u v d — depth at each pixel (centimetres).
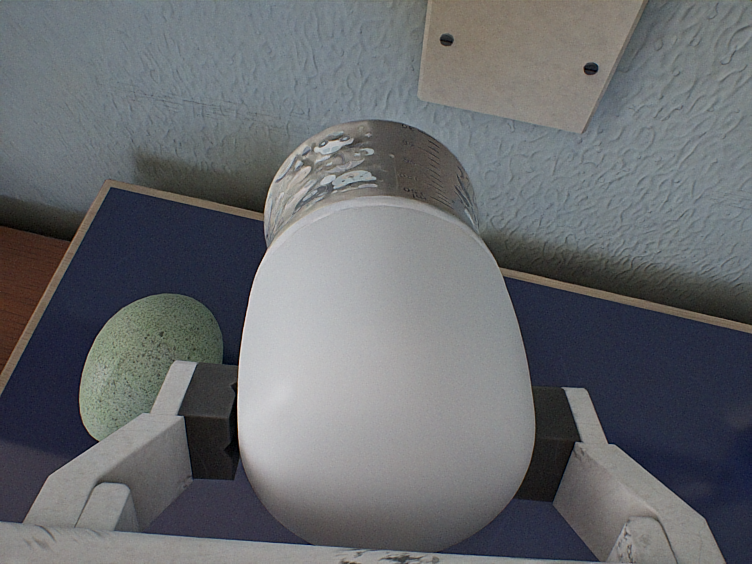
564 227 35.9
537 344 33.9
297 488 10.3
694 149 28.2
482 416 9.9
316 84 30.7
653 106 26.7
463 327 10.3
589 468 11.2
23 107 38.9
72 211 50.5
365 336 9.8
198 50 30.6
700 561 9.3
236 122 35.0
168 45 30.8
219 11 28.1
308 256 12.1
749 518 30.0
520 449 10.5
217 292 35.0
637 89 26.1
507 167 32.6
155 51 31.4
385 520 10.6
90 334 33.7
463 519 10.8
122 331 27.5
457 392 9.7
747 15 22.0
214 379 12.2
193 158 39.2
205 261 35.8
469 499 10.5
